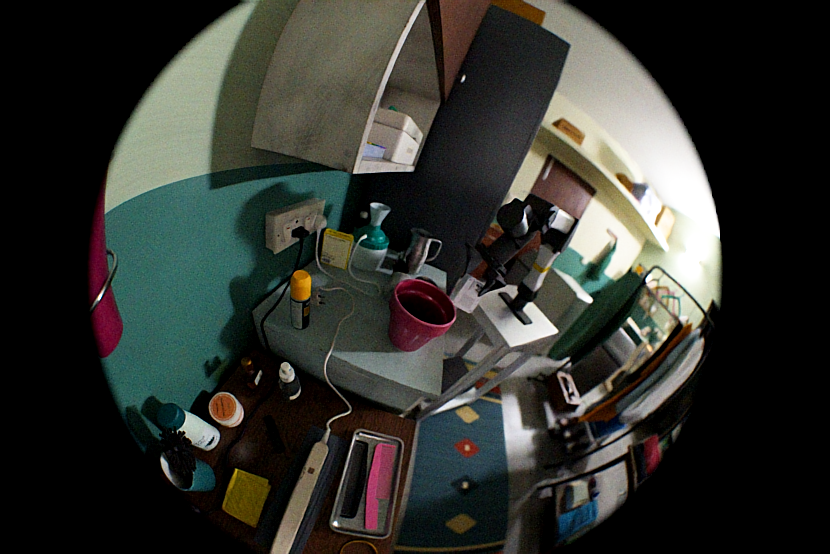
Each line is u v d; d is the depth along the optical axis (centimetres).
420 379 38.3
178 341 18.6
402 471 30.1
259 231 32.1
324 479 24.3
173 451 6.7
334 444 30.6
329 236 53.2
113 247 6.1
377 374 36.1
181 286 18.2
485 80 46.7
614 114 108.2
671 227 140.2
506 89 46.6
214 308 26.1
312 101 17.5
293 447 27.2
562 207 224.5
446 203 71.8
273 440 25.7
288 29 11.6
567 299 154.2
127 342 8.6
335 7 10.0
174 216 14.3
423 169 67.1
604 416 82.0
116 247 6.6
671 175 91.5
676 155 58.7
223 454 19.1
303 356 39.1
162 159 9.5
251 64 12.5
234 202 23.5
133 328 10.0
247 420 26.7
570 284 159.0
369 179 78.4
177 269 16.9
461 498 67.5
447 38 19.1
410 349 41.9
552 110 166.3
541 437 108.5
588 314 119.9
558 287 169.1
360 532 17.0
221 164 18.2
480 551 36.4
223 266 25.9
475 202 69.3
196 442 14.7
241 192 24.1
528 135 53.0
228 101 13.6
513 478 79.7
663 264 155.0
